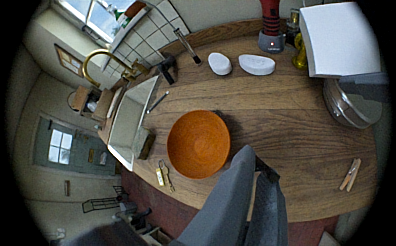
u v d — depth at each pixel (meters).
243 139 0.174
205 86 0.261
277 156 0.133
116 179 1.563
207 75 0.273
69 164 0.695
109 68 0.510
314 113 0.113
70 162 0.723
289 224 0.354
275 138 0.145
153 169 0.243
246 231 0.223
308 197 0.069
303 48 0.107
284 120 0.146
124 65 0.432
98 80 0.672
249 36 0.262
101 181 1.218
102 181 1.239
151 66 0.519
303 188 0.083
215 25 0.261
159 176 0.220
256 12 0.173
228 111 0.208
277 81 0.174
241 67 0.231
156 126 0.294
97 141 1.333
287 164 0.118
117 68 0.520
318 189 0.064
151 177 0.236
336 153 0.063
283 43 0.166
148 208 1.071
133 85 0.563
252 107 0.186
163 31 0.299
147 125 0.318
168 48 0.380
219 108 0.220
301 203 0.072
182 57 0.382
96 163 1.234
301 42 0.107
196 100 0.257
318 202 0.052
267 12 0.111
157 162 0.245
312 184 0.075
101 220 0.605
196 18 0.246
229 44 0.287
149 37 0.323
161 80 0.382
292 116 0.139
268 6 0.096
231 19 0.228
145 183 1.328
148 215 1.063
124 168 1.745
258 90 0.191
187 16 0.239
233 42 0.283
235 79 0.227
